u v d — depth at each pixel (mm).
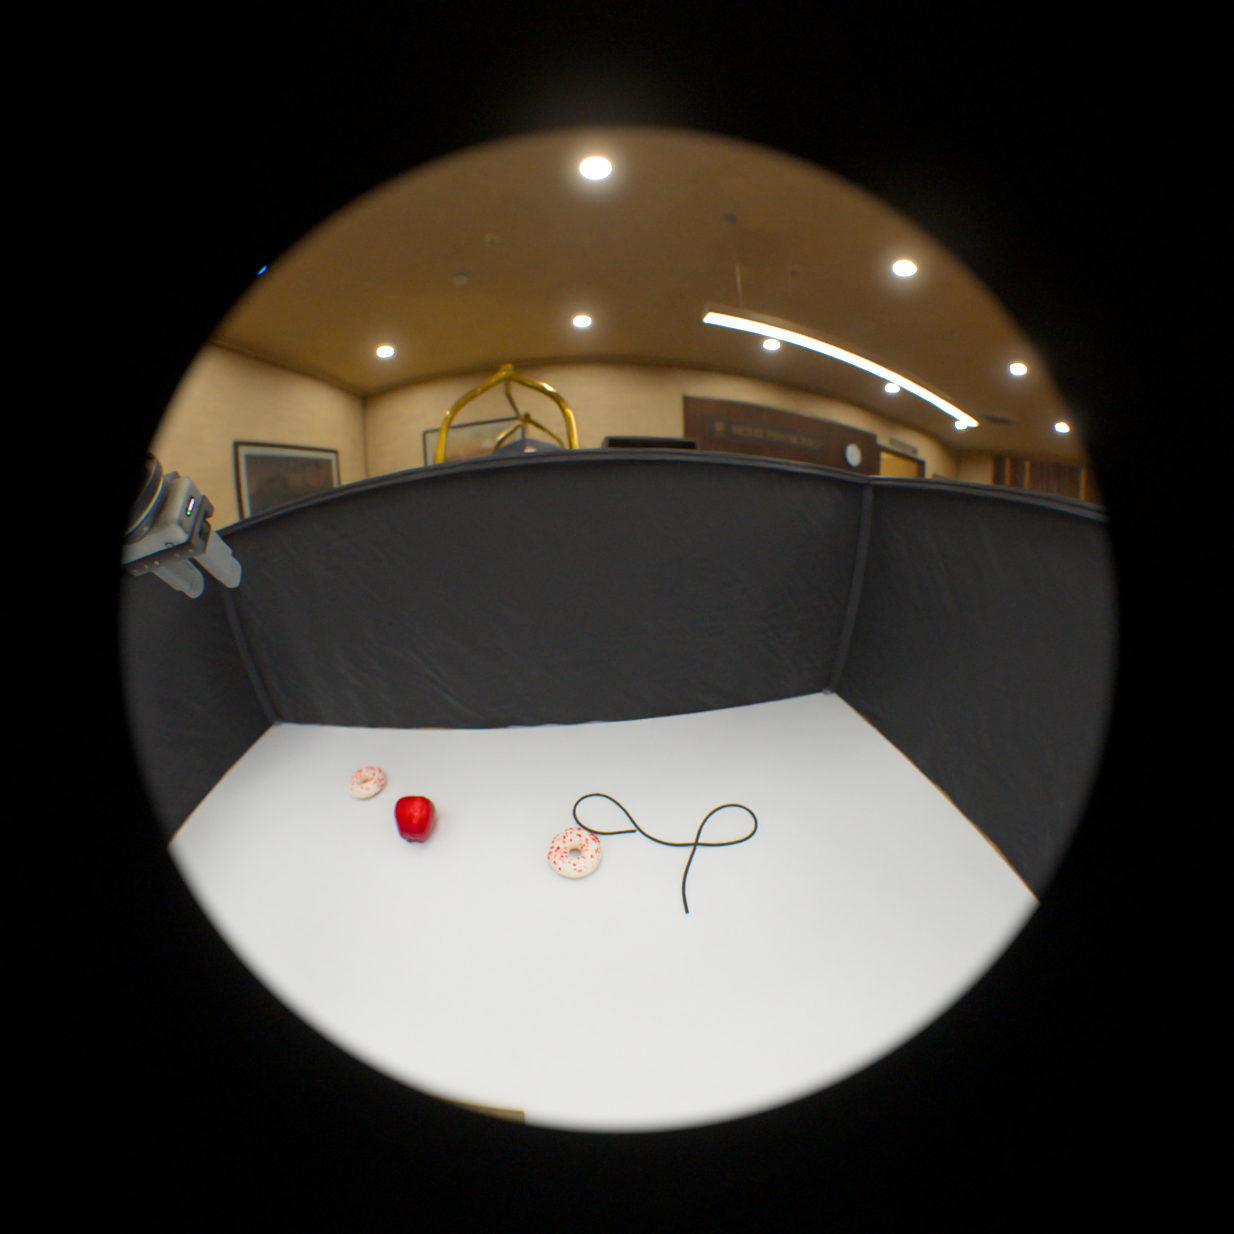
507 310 1588
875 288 942
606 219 820
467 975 245
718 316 955
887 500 570
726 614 695
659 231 904
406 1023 162
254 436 1144
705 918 332
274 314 698
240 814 350
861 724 671
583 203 703
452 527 562
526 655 676
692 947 295
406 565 576
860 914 282
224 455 938
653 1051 172
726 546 638
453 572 593
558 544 601
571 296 1518
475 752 653
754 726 716
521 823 491
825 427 3033
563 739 703
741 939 295
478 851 431
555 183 563
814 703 776
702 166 457
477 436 2715
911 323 1111
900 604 574
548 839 464
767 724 718
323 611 578
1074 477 865
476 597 621
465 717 713
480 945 288
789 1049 144
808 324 1595
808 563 675
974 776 358
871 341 1543
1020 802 248
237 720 507
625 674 718
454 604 615
